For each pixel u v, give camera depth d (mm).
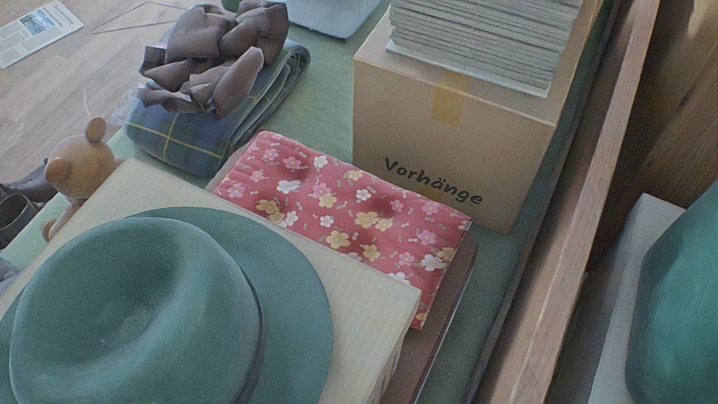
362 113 881
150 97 957
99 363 363
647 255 692
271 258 510
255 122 1054
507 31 700
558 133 1111
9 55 1818
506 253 946
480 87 769
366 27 1277
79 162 759
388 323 484
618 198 918
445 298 718
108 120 1658
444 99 783
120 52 1838
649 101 998
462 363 835
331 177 767
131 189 558
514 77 757
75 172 758
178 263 398
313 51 1224
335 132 1088
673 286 564
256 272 501
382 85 815
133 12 1965
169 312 376
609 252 878
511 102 754
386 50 802
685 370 510
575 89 1187
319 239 713
